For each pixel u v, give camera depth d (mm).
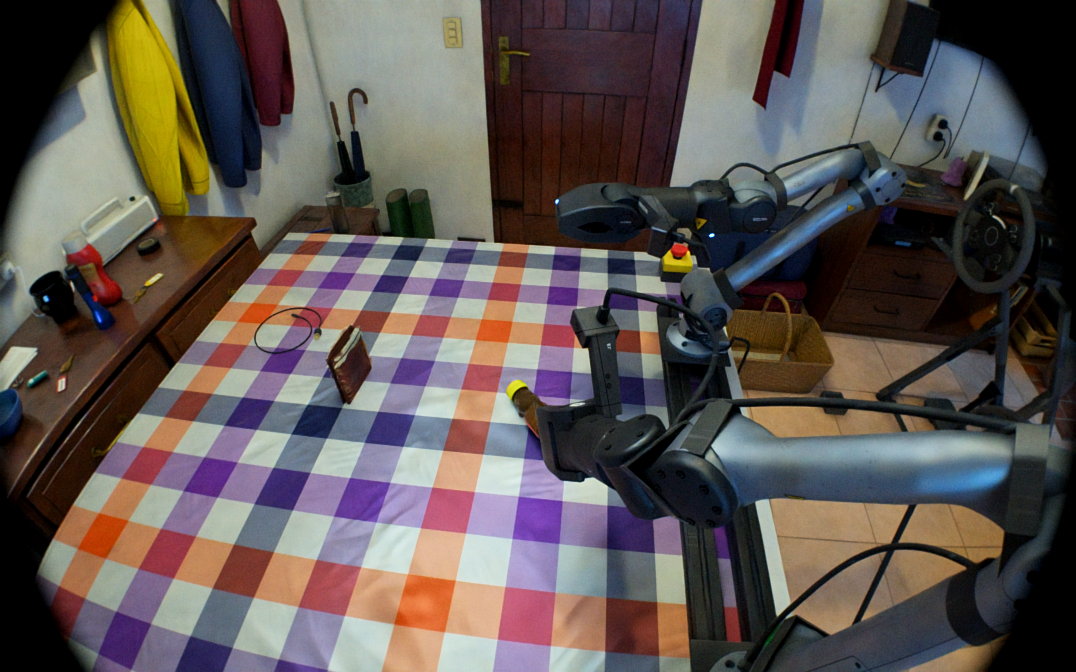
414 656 595
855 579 1396
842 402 275
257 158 1693
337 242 1314
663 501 358
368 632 614
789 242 792
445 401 905
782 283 2150
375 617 629
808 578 1407
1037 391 1947
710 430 336
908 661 280
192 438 835
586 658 596
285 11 1816
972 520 1512
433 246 1297
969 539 1462
